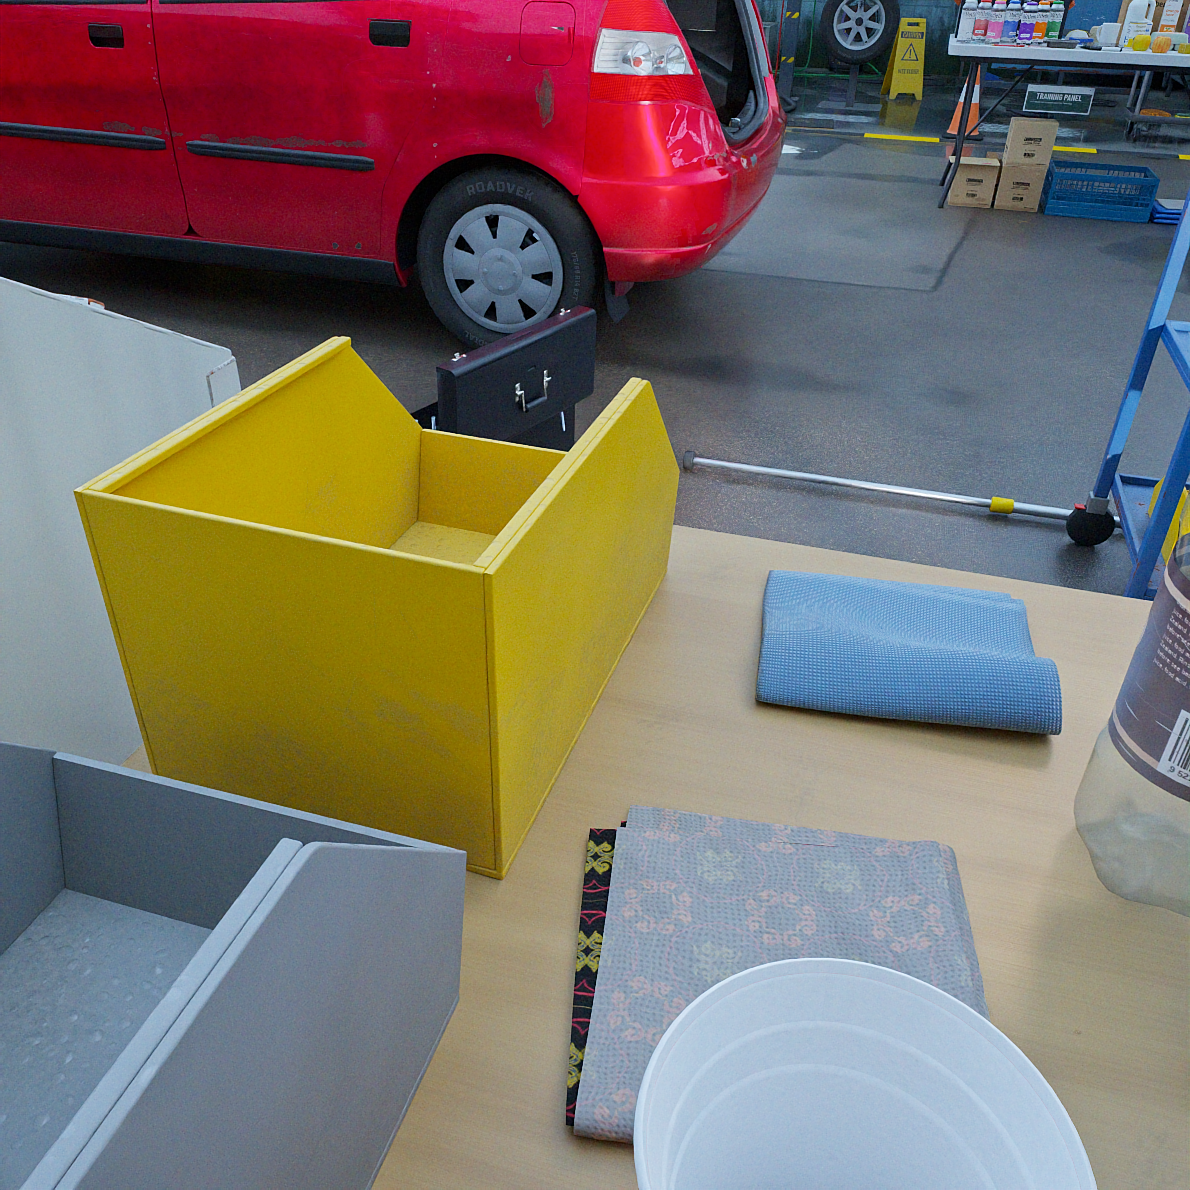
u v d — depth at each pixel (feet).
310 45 9.428
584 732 1.447
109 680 1.873
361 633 1.083
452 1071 1.014
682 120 9.136
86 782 1.117
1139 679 1.119
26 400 1.578
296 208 10.318
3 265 13.230
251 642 1.145
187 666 1.202
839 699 1.471
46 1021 1.035
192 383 1.955
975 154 21.689
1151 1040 1.059
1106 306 12.769
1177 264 6.538
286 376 1.410
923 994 0.689
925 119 25.739
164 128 10.244
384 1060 0.891
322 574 1.058
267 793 1.277
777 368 10.685
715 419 9.525
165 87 9.995
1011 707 1.424
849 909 1.172
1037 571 7.346
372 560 1.027
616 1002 1.064
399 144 9.649
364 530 1.737
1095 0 24.305
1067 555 7.547
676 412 9.644
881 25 25.492
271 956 0.658
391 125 9.577
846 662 1.495
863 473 8.631
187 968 0.608
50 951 1.106
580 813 1.314
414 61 9.241
